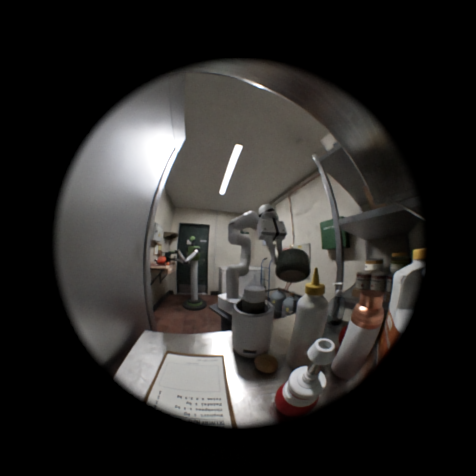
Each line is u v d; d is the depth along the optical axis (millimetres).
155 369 96
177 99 172
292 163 1187
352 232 436
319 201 1242
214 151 1069
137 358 100
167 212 2152
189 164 1249
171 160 417
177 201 2352
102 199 109
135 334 178
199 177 1575
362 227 327
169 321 1243
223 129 761
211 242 2880
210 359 171
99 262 115
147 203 312
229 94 378
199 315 1607
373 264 401
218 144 963
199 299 2042
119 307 153
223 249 2964
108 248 145
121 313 153
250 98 416
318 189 1233
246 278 2393
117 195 153
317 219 1296
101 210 113
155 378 72
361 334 76
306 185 1442
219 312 523
